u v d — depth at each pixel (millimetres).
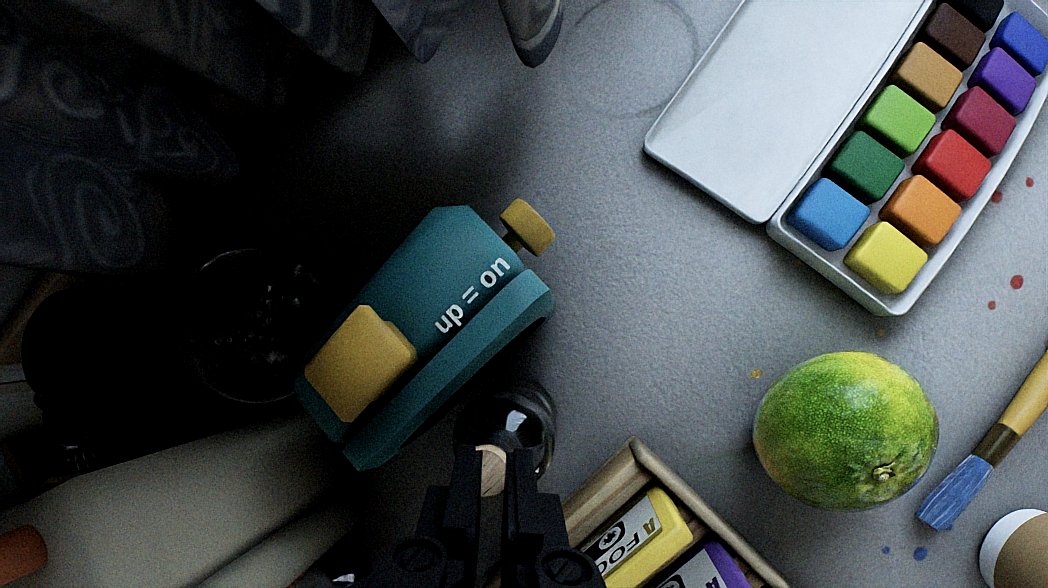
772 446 162
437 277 133
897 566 184
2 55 108
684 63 188
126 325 214
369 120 234
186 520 152
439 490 115
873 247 163
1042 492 159
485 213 222
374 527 262
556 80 205
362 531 265
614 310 210
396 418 142
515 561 90
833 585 193
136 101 159
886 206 165
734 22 177
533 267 219
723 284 195
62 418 233
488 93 215
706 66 183
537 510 93
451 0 165
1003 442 155
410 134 229
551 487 229
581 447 222
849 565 190
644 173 199
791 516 196
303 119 246
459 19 214
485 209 222
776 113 178
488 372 219
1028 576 136
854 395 140
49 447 497
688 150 190
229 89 174
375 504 260
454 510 93
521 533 86
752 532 202
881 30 159
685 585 172
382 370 121
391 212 237
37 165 157
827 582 194
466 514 92
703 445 205
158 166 185
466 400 237
